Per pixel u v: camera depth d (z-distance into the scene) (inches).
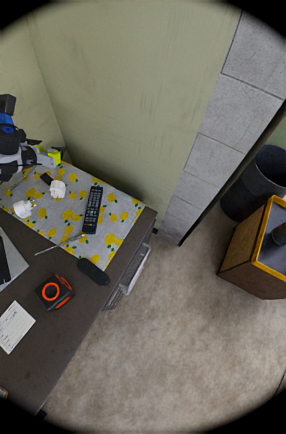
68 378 44.06
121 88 25.76
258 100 18.47
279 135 52.18
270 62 15.15
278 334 50.14
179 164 32.03
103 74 25.20
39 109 34.04
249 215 54.83
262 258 40.21
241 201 56.89
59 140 43.11
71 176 34.05
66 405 41.12
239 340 49.50
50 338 23.53
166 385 44.49
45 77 30.63
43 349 22.90
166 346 48.52
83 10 18.75
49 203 31.66
